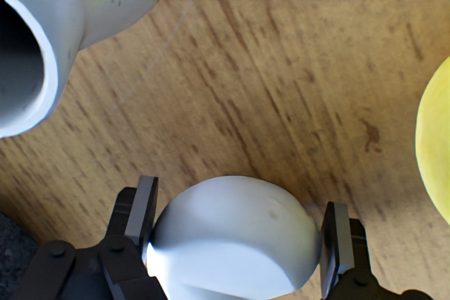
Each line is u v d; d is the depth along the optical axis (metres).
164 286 0.266
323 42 0.238
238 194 0.255
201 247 0.252
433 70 0.238
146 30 0.246
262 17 0.235
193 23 0.241
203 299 0.266
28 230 0.325
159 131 0.274
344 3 0.227
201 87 0.258
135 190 0.267
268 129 0.265
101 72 0.261
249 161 0.277
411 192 0.274
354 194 0.279
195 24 0.241
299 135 0.265
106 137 0.281
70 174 0.297
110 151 0.285
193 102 0.263
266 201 0.255
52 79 0.120
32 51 0.146
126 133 0.278
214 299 0.265
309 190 0.281
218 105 0.262
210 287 0.262
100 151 0.286
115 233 0.246
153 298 0.210
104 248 0.232
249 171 0.280
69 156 0.291
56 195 0.307
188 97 0.262
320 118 0.258
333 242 0.250
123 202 0.260
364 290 0.231
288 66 0.246
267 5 0.232
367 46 0.236
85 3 0.132
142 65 0.256
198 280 0.261
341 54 0.240
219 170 0.282
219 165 0.281
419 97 0.246
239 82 0.254
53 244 0.229
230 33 0.241
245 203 0.252
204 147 0.276
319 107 0.255
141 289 0.213
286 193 0.266
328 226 0.264
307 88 0.251
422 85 0.242
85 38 0.141
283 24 0.236
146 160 0.285
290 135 0.265
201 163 0.281
